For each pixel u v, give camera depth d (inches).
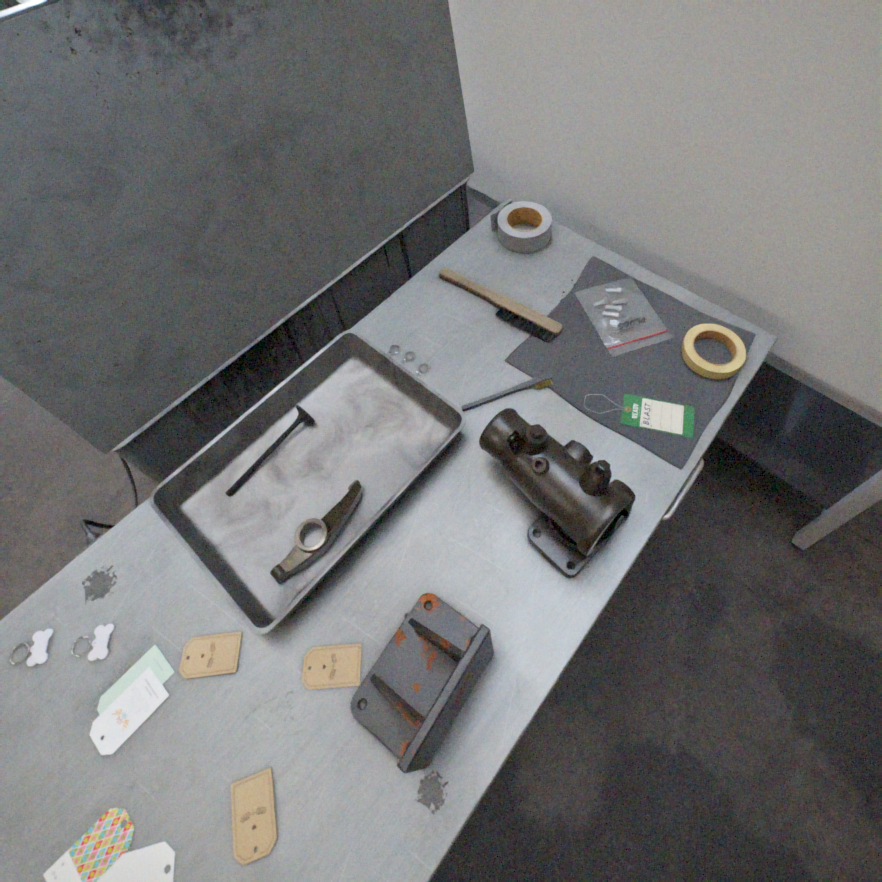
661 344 40.89
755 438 64.31
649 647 59.81
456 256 47.23
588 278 45.07
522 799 52.64
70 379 31.80
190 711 28.26
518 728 27.30
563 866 49.78
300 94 35.07
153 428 37.87
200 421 40.99
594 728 55.71
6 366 29.04
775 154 37.12
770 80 34.44
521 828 51.41
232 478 35.71
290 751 27.10
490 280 45.42
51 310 29.51
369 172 42.15
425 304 44.13
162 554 33.07
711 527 67.23
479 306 43.80
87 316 31.03
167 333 35.16
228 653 29.68
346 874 24.41
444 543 32.85
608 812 51.85
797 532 65.13
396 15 37.95
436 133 45.79
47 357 30.36
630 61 40.09
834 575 63.44
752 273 44.39
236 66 31.36
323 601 31.16
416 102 42.69
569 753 54.59
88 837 25.44
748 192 40.21
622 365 39.91
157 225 31.81
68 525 70.43
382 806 25.73
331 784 26.28
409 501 34.48
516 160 55.21
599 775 53.49
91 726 28.05
